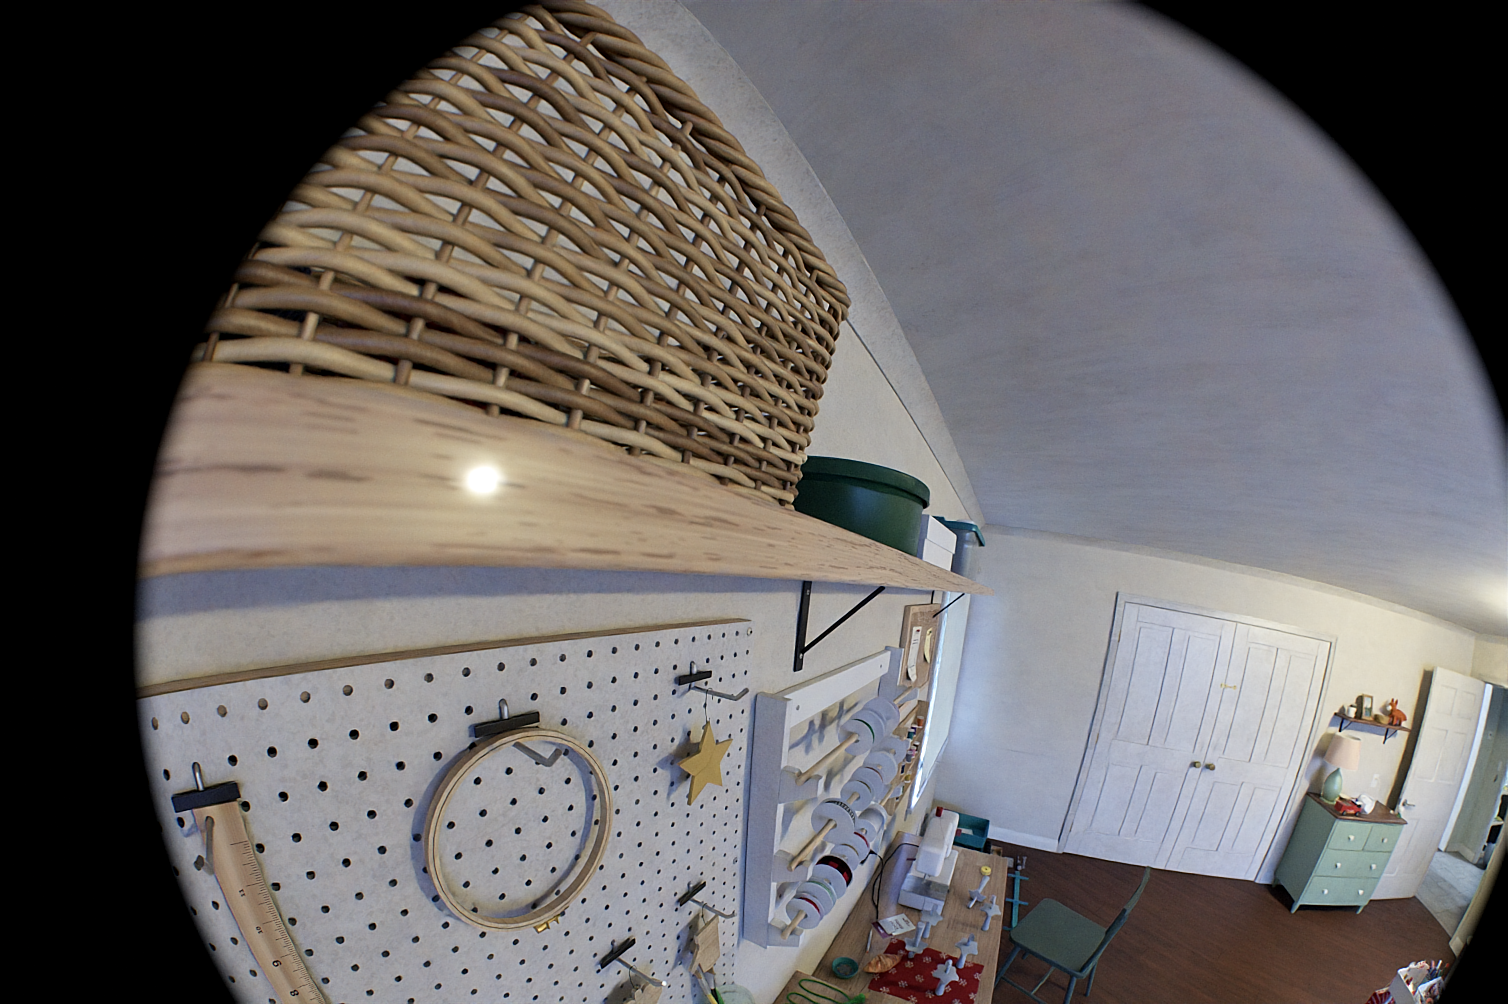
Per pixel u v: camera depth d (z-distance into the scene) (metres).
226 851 0.067
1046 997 1.682
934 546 0.647
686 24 0.141
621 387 0.105
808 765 0.837
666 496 0.093
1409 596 1.425
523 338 0.122
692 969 0.450
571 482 0.070
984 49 0.166
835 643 0.862
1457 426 0.243
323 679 0.137
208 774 0.068
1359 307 0.242
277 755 0.110
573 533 0.073
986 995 1.064
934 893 1.468
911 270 0.562
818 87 0.241
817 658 0.793
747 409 0.155
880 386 0.858
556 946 0.292
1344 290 0.238
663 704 0.403
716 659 0.472
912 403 1.037
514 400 0.078
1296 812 2.241
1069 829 3.008
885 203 0.419
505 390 0.075
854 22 0.155
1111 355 0.668
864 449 0.834
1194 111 0.144
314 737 0.132
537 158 0.052
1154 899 2.386
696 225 0.099
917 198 0.402
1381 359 0.292
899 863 1.765
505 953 0.243
